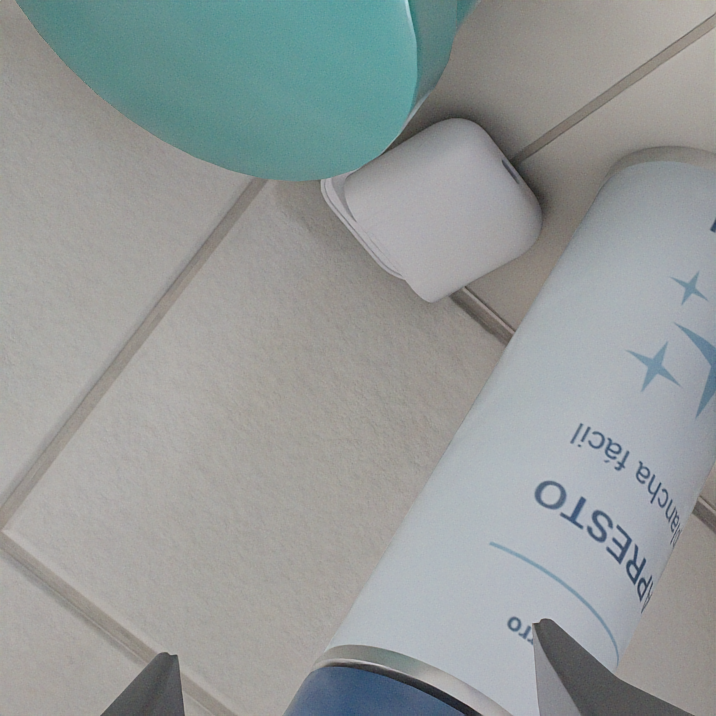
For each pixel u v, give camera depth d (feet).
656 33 1.196
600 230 1.244
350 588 1.416
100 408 1.351
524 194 1.368
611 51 1.232
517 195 1.358
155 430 1.370
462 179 1.339
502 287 1.530
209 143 1.242
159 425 1.373
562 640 0.658
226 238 1.461
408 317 1.534
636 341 1.152
